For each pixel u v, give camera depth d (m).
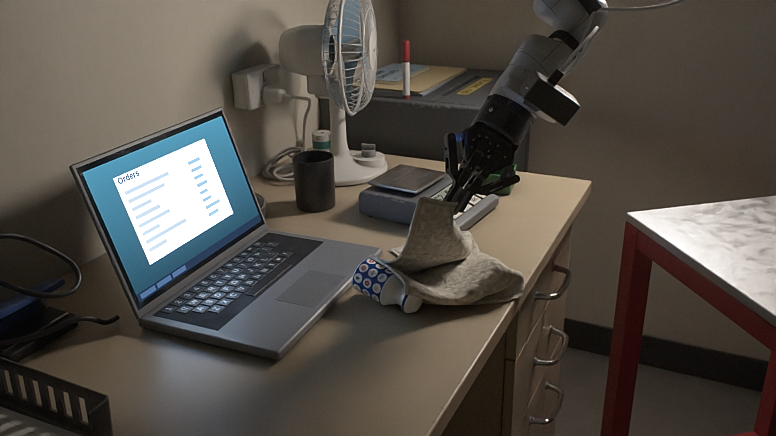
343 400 0.807
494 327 0.944
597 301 2.111
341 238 1.224
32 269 1.073
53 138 1.072
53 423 0.775
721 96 1.761
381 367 0.865
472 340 0.916
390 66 1.935
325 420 0.775
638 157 1.906
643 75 1.826
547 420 1.399
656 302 2.028
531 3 1.890
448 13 2.004
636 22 1.789
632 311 1.280
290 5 1.574
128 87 1.189
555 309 1.474
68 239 1.125
